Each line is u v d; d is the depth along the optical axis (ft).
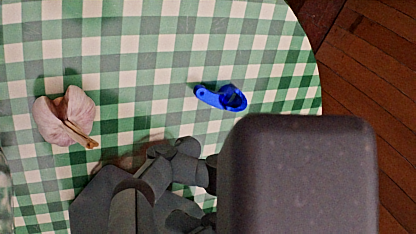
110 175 1.101
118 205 0.406
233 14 1.059
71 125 0.860
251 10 1.079
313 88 1.440
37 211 1.139
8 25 0.755
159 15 0.951
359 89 5.399
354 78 5.507
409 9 4.773
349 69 5.614
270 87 1.318
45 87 0.908
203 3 0.991
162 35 0.992
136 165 1.233
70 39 0.867
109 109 1.052
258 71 1.244
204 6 0.998
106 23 0.892
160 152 0.549
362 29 5.499
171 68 1.072
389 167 4.722
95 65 0.947
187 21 1.002
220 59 1.137
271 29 1.160
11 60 0.812
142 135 1.170
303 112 1.502
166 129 1.204
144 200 0.422
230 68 1.178
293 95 1.406
